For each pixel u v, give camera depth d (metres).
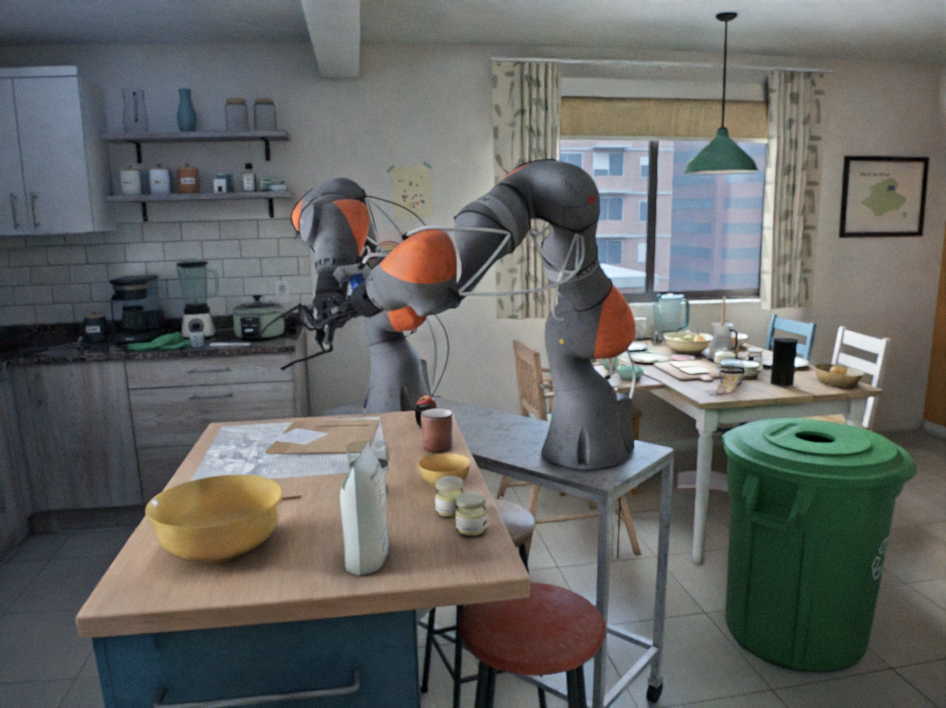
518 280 3.763
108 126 3.426
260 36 3.345
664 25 3.279
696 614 2.551
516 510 2.007
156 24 3.054
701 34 3.447
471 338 3.960
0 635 2.449
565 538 3.190
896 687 2.099
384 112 3.630
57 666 2.279
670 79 3.835
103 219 3.342
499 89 3.576
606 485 1.678
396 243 3.780
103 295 3.590
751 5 2.938
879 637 2.360
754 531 2.216
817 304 4.273
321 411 3.908
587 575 2.856
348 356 3.868
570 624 1.440
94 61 3.352
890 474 2.010
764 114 3.910
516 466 1.824
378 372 2.289
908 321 4.408
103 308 3.604
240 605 1.069
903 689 2.088
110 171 3.461
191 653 1.093
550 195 1.484
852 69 3.993
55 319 3.575
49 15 2.824
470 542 1.266
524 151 3.633
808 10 2.998
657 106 3.803
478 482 1.550
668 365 3.279
